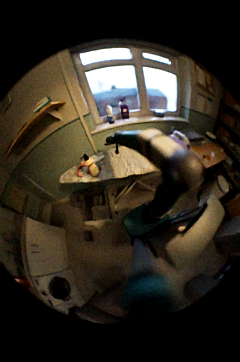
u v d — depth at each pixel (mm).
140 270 57
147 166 532
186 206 1071
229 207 535
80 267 771
